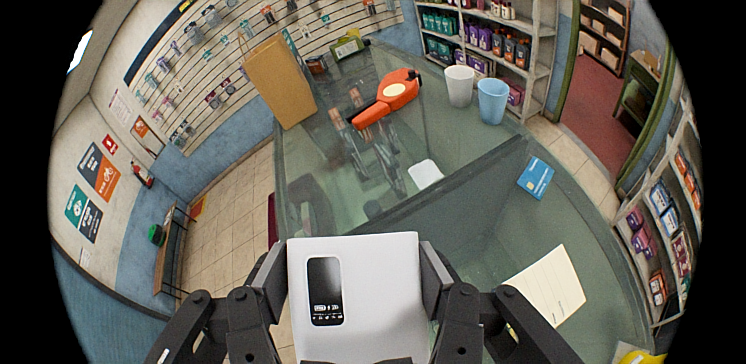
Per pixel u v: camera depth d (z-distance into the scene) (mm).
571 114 1363
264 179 2089
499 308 62
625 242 629
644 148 455
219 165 2338
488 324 64
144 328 807
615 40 938
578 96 1440
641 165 522
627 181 708
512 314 55
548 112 1382
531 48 1018
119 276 767
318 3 1525
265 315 66
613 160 973
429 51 2274
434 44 2078
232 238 1785
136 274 1044
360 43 804
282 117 582
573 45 748
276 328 1193
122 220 1047
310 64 803
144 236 1369
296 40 1748
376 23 1905
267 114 2219
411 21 2009
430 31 1943
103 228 696
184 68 1286
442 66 2292
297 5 1417
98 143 670
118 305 586
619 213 689
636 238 525
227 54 1484
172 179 2029
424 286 92
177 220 2086
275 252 90
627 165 726
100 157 726
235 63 1600
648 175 426
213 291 1509
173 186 2101
